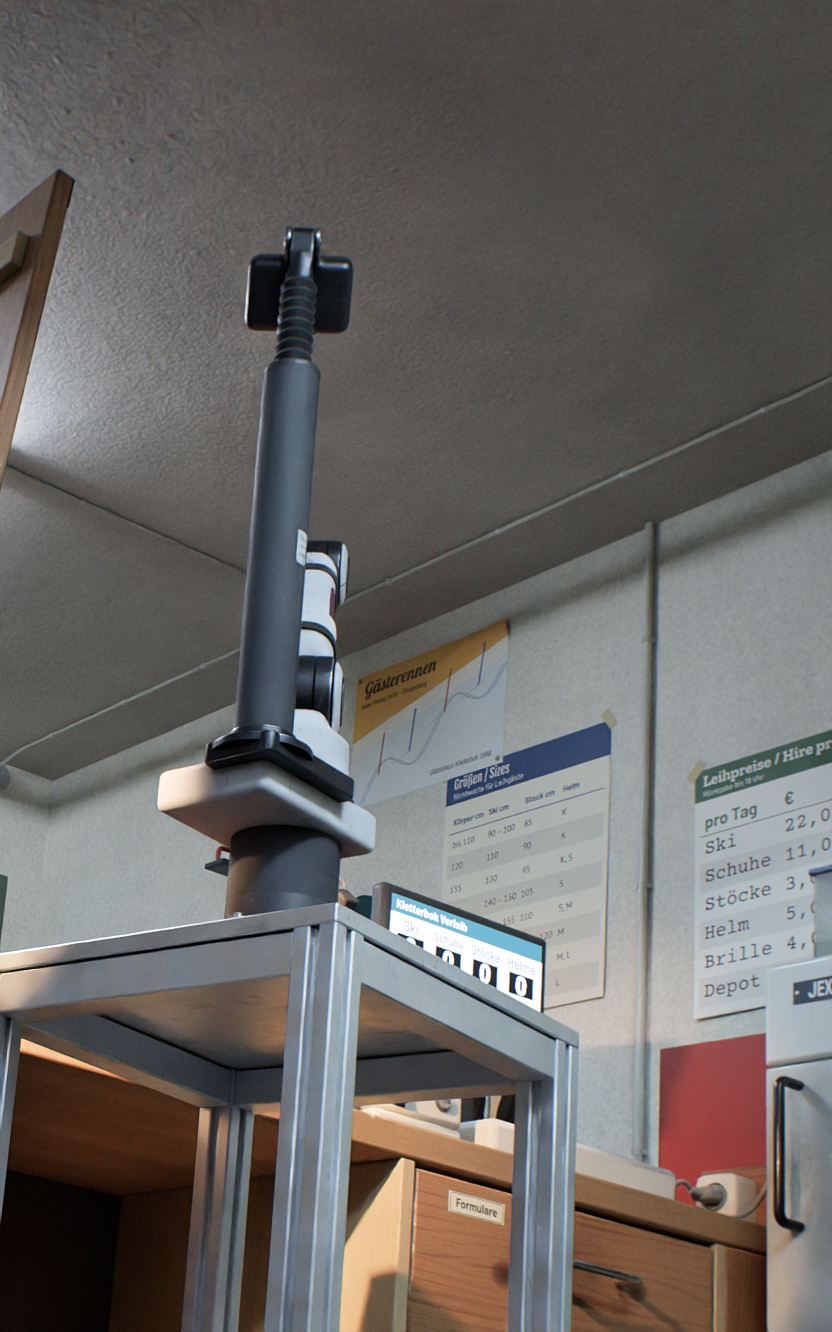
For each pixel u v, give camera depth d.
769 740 3.370
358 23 2.624
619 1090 3.439
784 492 3.482
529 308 3.149
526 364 3.289
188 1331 1.976
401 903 2.766
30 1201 2.643
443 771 4.010
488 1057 1.746
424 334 3.243
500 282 3.096
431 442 3.537
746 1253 2.605
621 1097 3.431
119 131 2.870
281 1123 1.542
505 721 3.904
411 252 3.052
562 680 3.806
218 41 2.683
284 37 2.662
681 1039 3.359
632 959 3.490
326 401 3.453
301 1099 1.543
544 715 3.821
